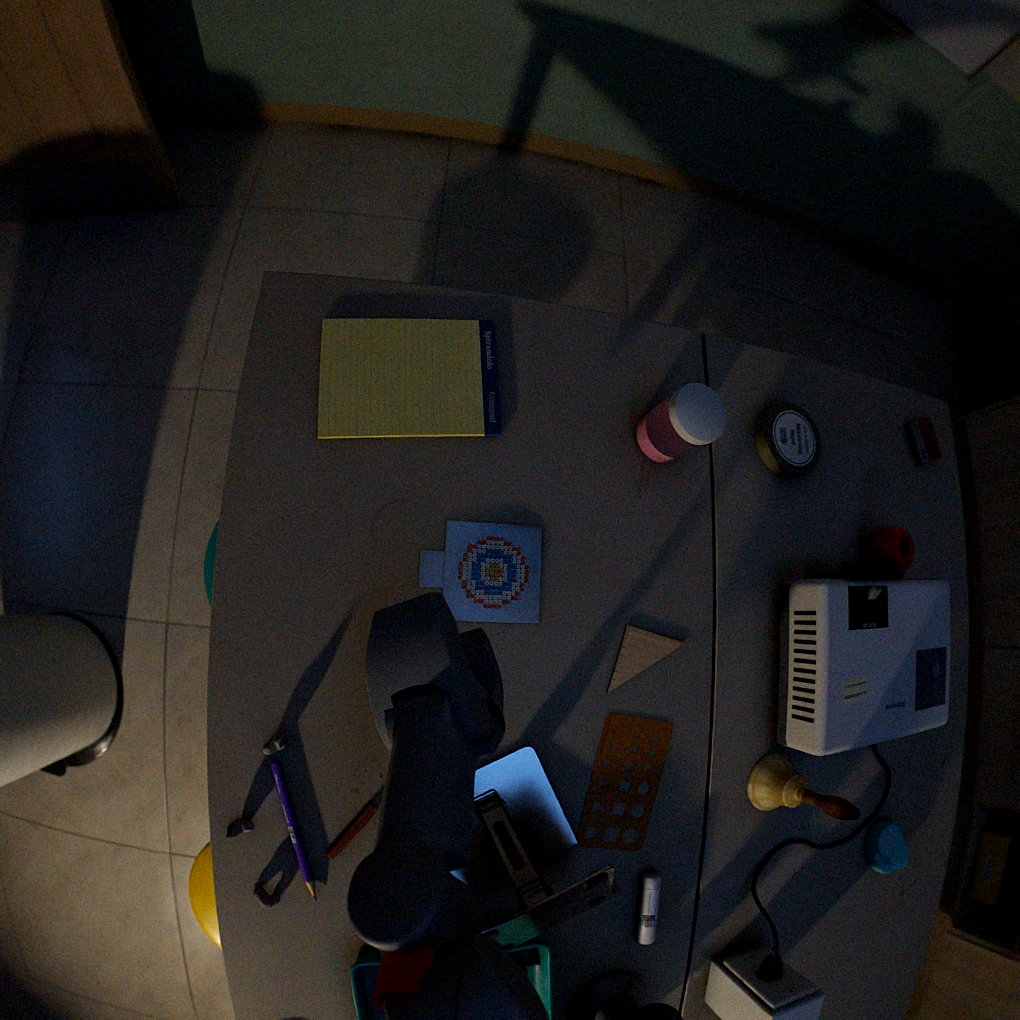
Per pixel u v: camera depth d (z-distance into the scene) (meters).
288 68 1.214
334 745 0.520
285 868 0.482
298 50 1.155
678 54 1.170
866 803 0.659
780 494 0.700
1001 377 1.731
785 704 0.615
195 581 1.164
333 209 1.405
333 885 0.490
